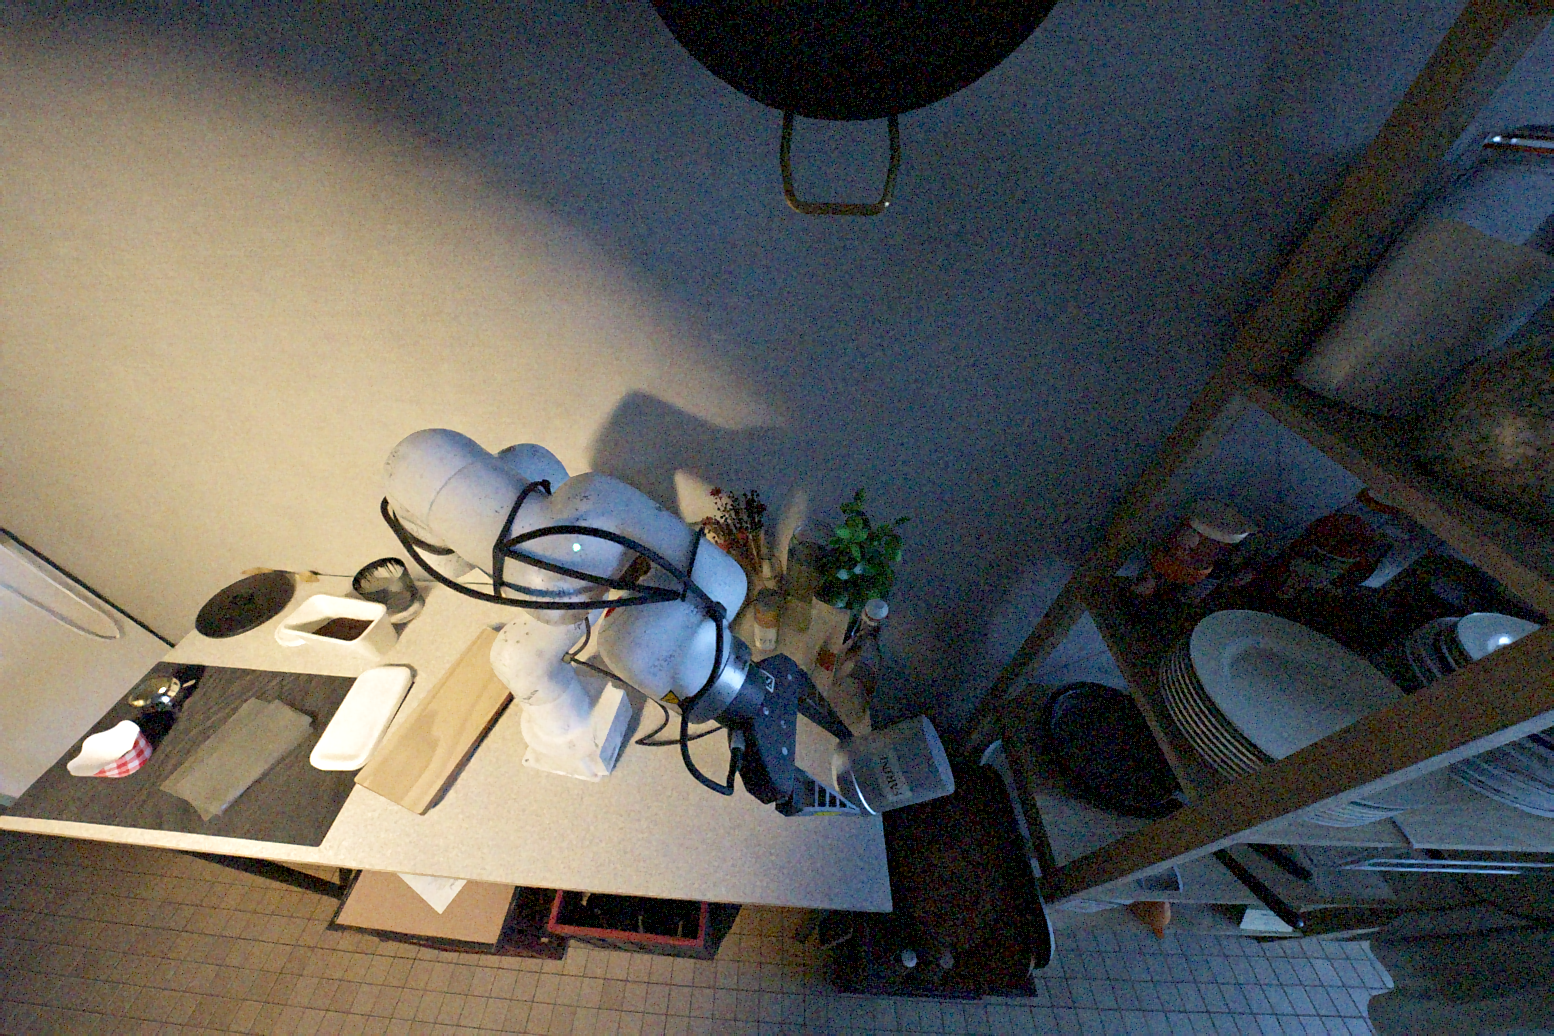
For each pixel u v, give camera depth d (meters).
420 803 0.651
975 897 0.851
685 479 0.769
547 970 1.098
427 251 0.548
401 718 0.769
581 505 0.350
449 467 0.349
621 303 0.582
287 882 1.029
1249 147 0.440
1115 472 0.713
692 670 0.344
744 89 0.324
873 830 0.663
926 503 0.776
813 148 0.466
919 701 1.236
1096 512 0.769
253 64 0.434
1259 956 1.116
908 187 0.484
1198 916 1.066
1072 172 0.465
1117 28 0.392
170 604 1.123
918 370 0.622
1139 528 0.693
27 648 0.984
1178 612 0.767
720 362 0.629
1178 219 0.486
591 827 0.662
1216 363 0.588
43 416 0.741
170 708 0.753
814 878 0.621
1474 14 0.343
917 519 0.801
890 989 0.808
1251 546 0.801
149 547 0.970
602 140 0.469
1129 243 0.504
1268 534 0.780
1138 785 0.911
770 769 0.357
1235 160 0.448
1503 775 0.508
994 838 0.882
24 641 0.979
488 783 0.700
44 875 1.195
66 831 0.636
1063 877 0.803
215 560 0.988
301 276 0.573
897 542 0.622
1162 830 0.608
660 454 0.737
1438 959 0.810
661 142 0.468
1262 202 0.470
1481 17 0.339
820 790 0.402
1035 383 0.624
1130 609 0.743
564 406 0.687
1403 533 0.671
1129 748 0.965
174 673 0.816
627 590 0.335
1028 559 0.853
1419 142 0.376
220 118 0.464
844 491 0.769
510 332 0.613
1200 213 0.481
